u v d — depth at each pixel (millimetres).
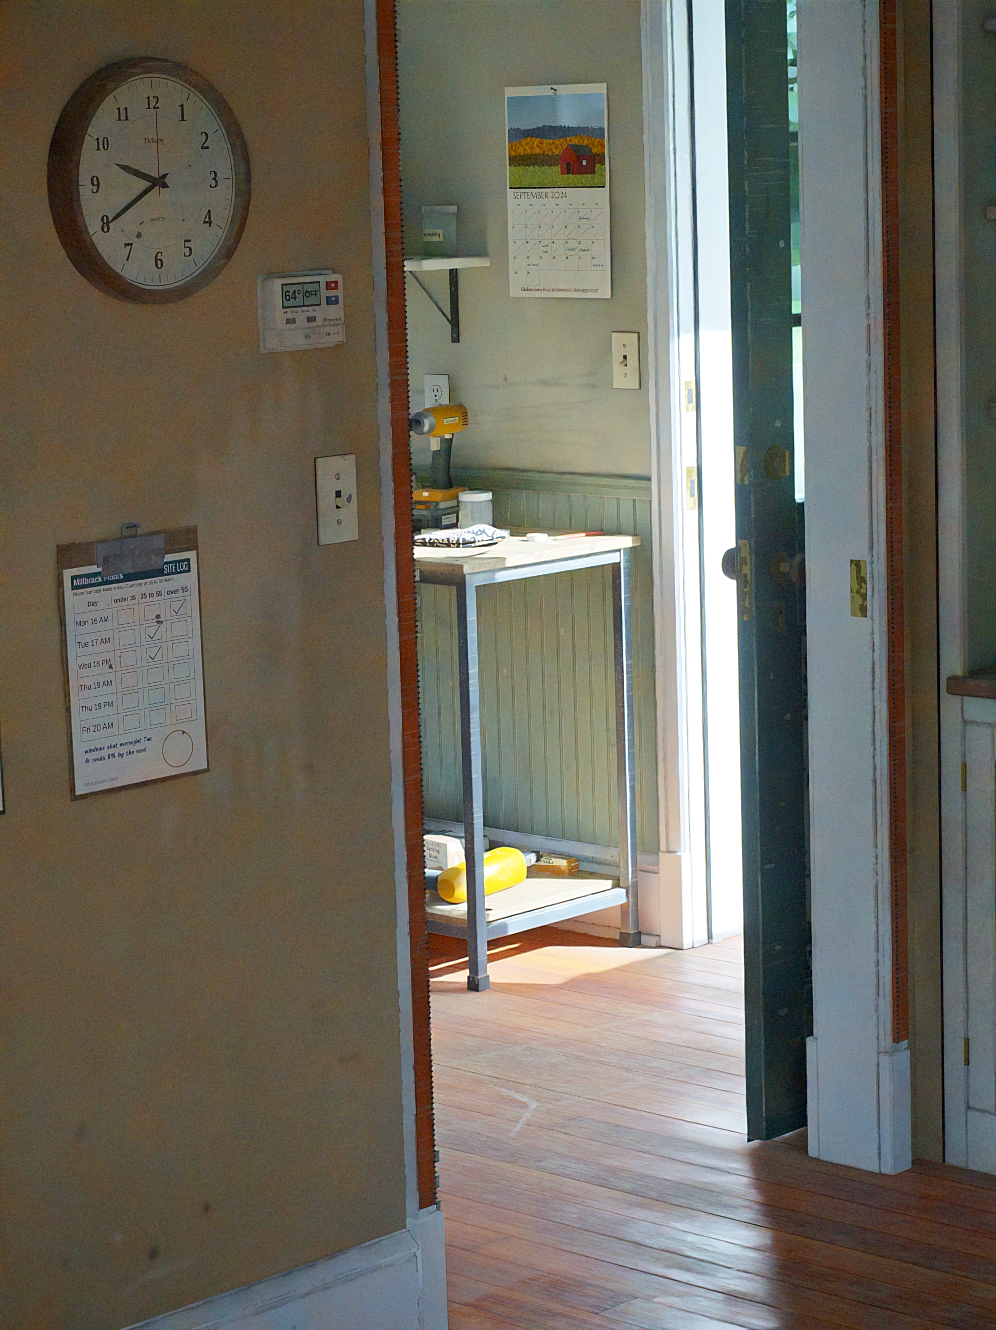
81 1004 4294
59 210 4139
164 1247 4430
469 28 7180
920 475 5430
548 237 7092
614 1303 4970
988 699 5399
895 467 5373
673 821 7058
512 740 7365
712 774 7065
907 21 5332
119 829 4315
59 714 4229
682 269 6883
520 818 7380
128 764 4307
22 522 4162
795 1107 5733
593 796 7225
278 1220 4574
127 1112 4364
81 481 4224
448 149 7267
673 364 6901
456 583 6676
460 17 7193
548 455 7186
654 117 6844
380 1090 4694
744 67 5415
